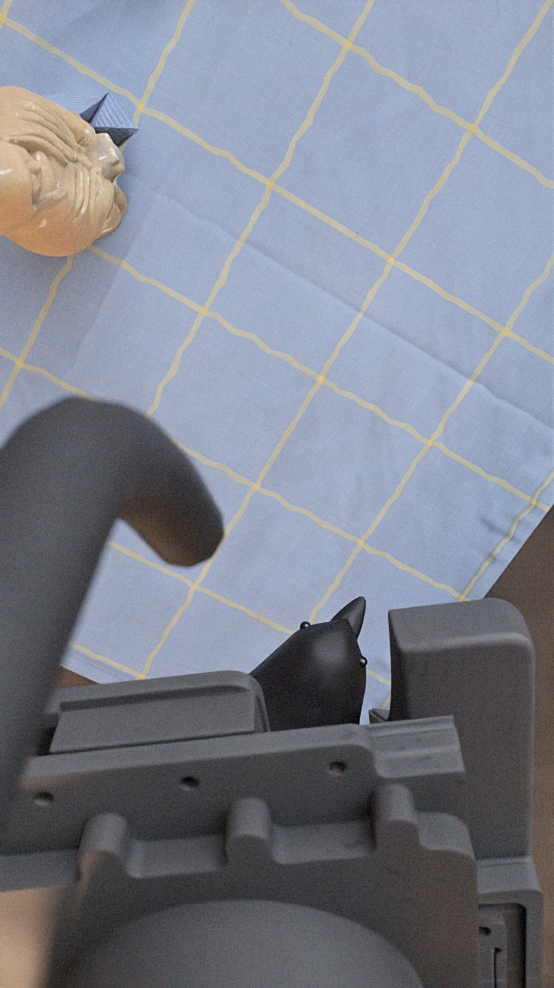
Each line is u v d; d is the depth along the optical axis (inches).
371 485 13.43
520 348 12.68
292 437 13.10
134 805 4.45
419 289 12.31
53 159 8.83
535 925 5.76
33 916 4.57
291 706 8.16
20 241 9.09
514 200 11.89
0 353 12.48
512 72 11.29
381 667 14.71
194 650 14.47
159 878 4.42
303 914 4.51
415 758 4.45
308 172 11.68
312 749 4.25
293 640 8.45
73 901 4.50
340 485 13.42
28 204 7.69
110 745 4.53
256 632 14.38
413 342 12.58
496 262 12.20
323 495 13.47
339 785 4.39
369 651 14.58
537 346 12.68
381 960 4.57
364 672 8.60
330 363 12.68
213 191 11.73
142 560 13.81
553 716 15.27
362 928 4.64
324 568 13.96
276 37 11.05
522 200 11.89
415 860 4.37
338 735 4.29
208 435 13.05
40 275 12.08
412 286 12.29
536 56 11.22
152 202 11.74
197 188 11.71
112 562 13.81
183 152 11.53
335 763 4.41
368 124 11.47
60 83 11.17
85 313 12.30
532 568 14.14
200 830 4.55
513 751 5.28
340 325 12.47
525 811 5.56
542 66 11.27
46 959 4.76
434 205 11.88
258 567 13.92
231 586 14.03
